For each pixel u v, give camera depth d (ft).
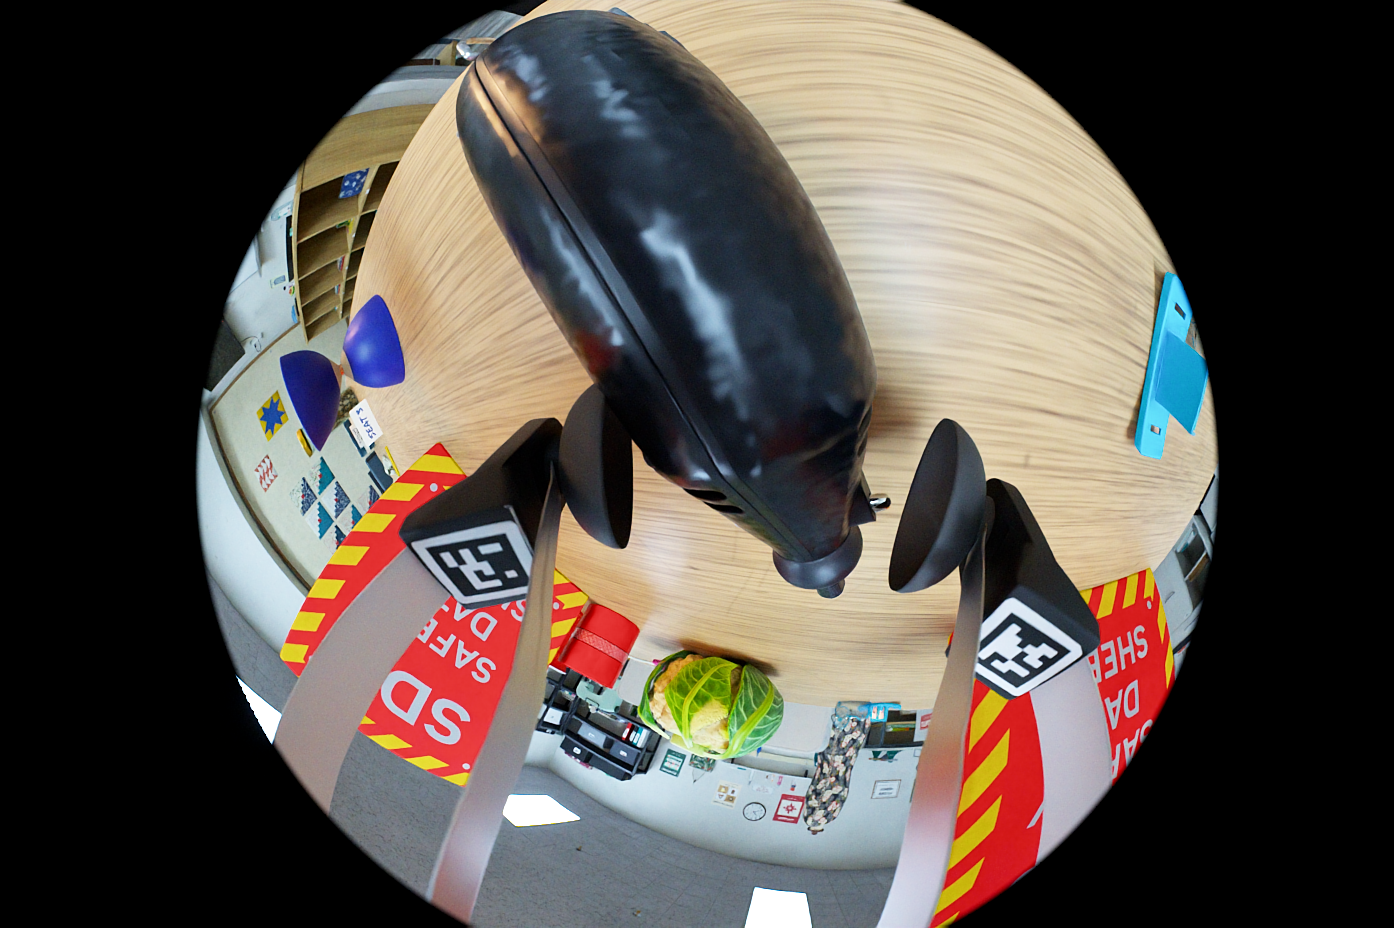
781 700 0.882
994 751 0.178
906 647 0.614
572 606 1.023
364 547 0.442
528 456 0.165
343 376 3.449
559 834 3.503
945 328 0.197
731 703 0.805
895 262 0.180
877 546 0.407
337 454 3.603
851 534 0.267
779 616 0.660
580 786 8.006
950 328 0.195
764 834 5.641
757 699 0.814
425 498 0.660
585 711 11.605
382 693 0.318
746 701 0.800
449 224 0.238
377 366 0.447
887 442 0.299
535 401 0.444
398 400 0.712
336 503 3.573
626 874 2.522
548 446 0.194
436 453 0.715
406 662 0.442
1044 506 0.240
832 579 0.263
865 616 0.554
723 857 4.704
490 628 0.733
